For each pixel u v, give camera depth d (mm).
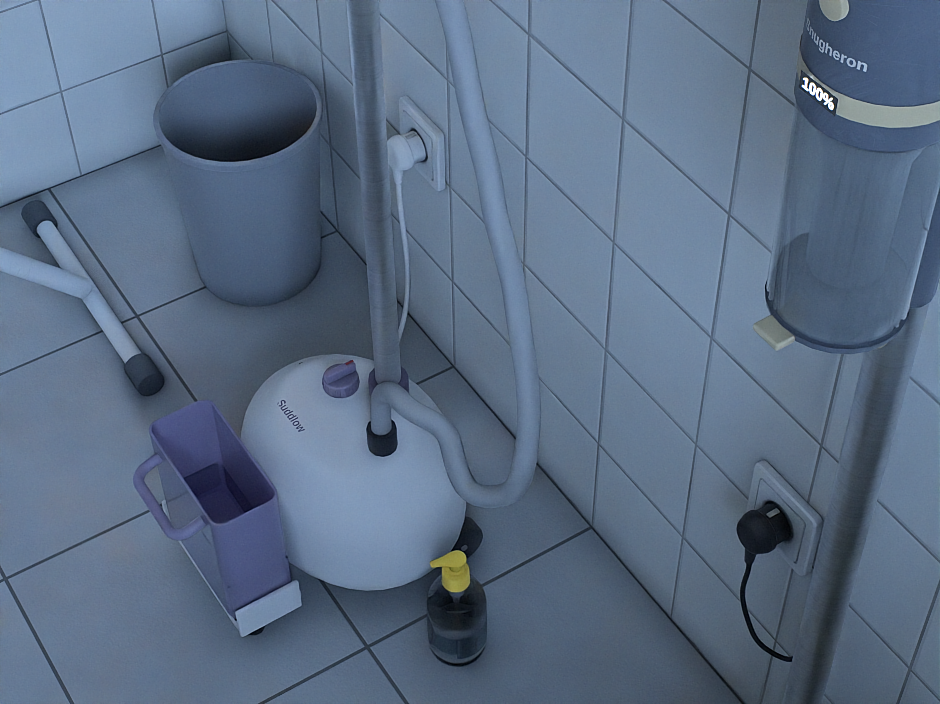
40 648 1777
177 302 2139
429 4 1691
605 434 1749
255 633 1783
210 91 2078
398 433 1739
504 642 1778
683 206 1417
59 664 1763
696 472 1601
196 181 1969
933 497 1270
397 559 1731
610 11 1390
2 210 2266
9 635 1789
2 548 1869
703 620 1726
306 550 1744
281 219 2024
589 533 1877
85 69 2204
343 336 2095
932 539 1294
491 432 1982
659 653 1766
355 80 1459
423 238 1971
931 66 836
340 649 1773
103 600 1819
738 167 1318
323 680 1747
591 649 1771
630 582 1830
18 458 1961
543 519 1892
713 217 1382
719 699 1727
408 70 1806
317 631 1789
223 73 2069
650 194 1458
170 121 2040
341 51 1954
